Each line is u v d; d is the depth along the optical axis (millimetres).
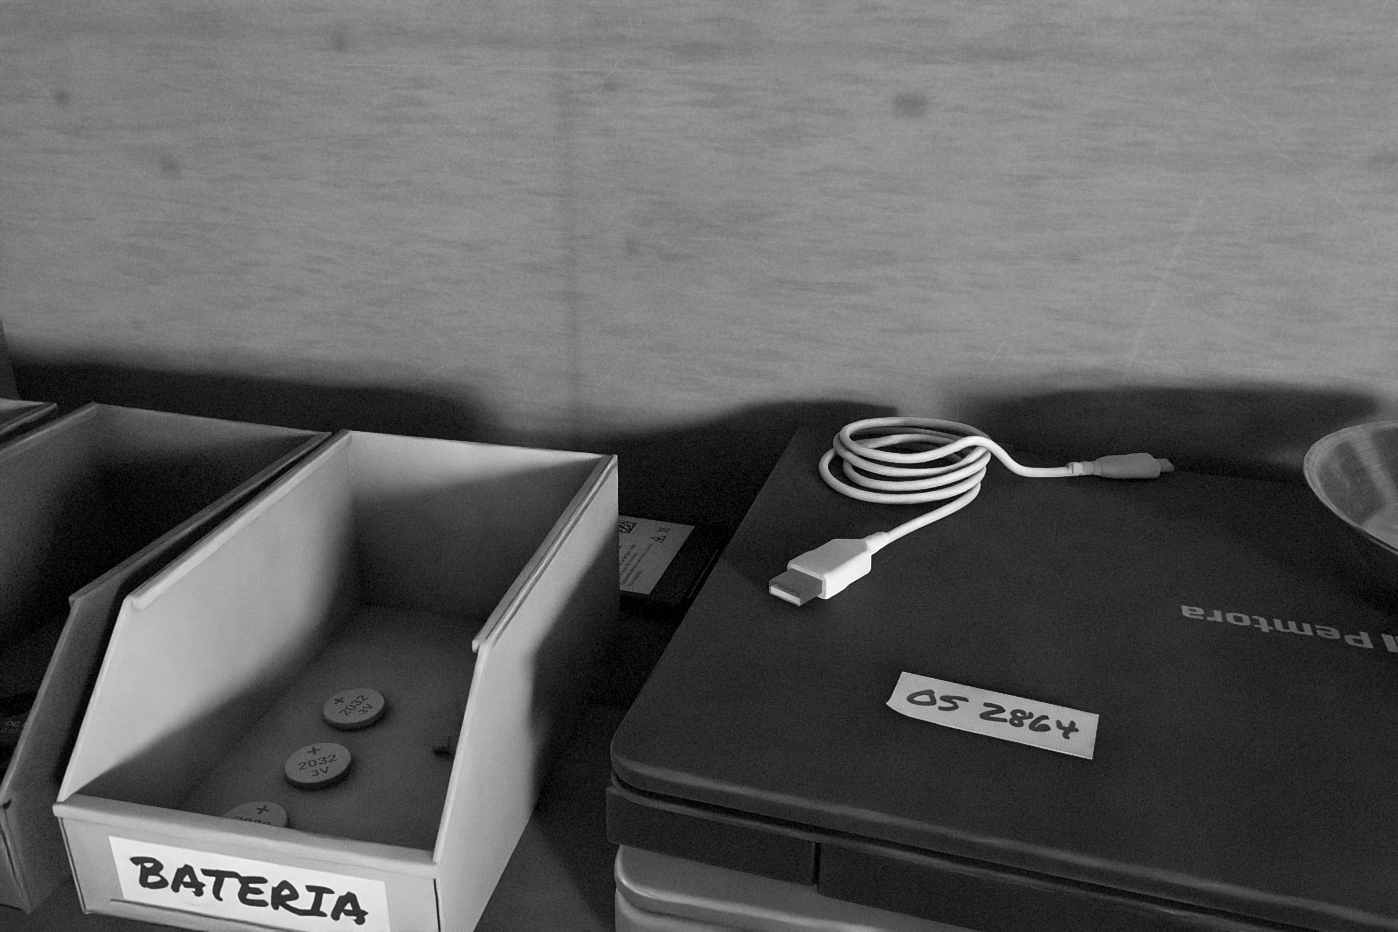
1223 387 456
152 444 453
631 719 295
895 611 344
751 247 478
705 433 516
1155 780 275
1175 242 439
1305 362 445
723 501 527
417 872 284
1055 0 417
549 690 360
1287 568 371
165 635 338
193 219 534
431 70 481
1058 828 260
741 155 464
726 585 357
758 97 454
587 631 397
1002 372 474
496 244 504
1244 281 439
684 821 285
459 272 513
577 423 529
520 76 473
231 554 367
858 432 462
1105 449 477
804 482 425
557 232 495
